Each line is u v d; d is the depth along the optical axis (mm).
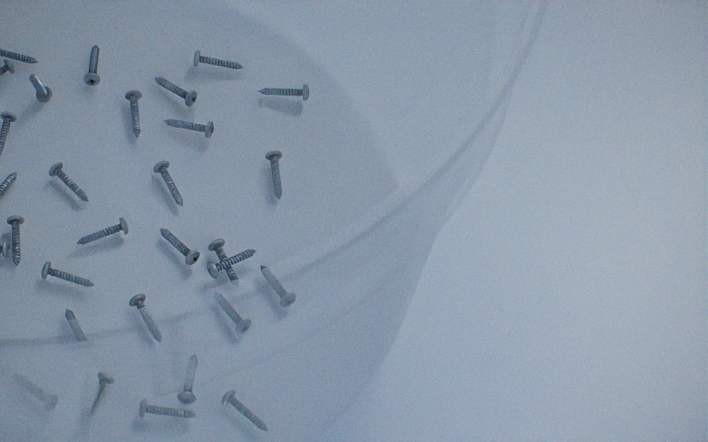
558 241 684
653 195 697
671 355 659
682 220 692
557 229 686
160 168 681
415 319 662
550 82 725
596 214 691
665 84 727
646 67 732
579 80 726
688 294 674
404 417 640
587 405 646
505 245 681
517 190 695
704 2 753
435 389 647
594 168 703
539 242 683
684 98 724
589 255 681
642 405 647
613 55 734
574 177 700
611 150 708
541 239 684
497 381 650
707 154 710
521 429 640
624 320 666
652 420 644
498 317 664
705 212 694
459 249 679
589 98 721
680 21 746
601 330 663
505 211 690
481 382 649
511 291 670
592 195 696
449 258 677
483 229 685
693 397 650
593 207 693
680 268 680
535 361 655
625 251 683
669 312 669
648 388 651
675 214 693
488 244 681
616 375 653
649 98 723
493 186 696
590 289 673
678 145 711
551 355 657
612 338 662
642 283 675
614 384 651
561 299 670
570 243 683
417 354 654
